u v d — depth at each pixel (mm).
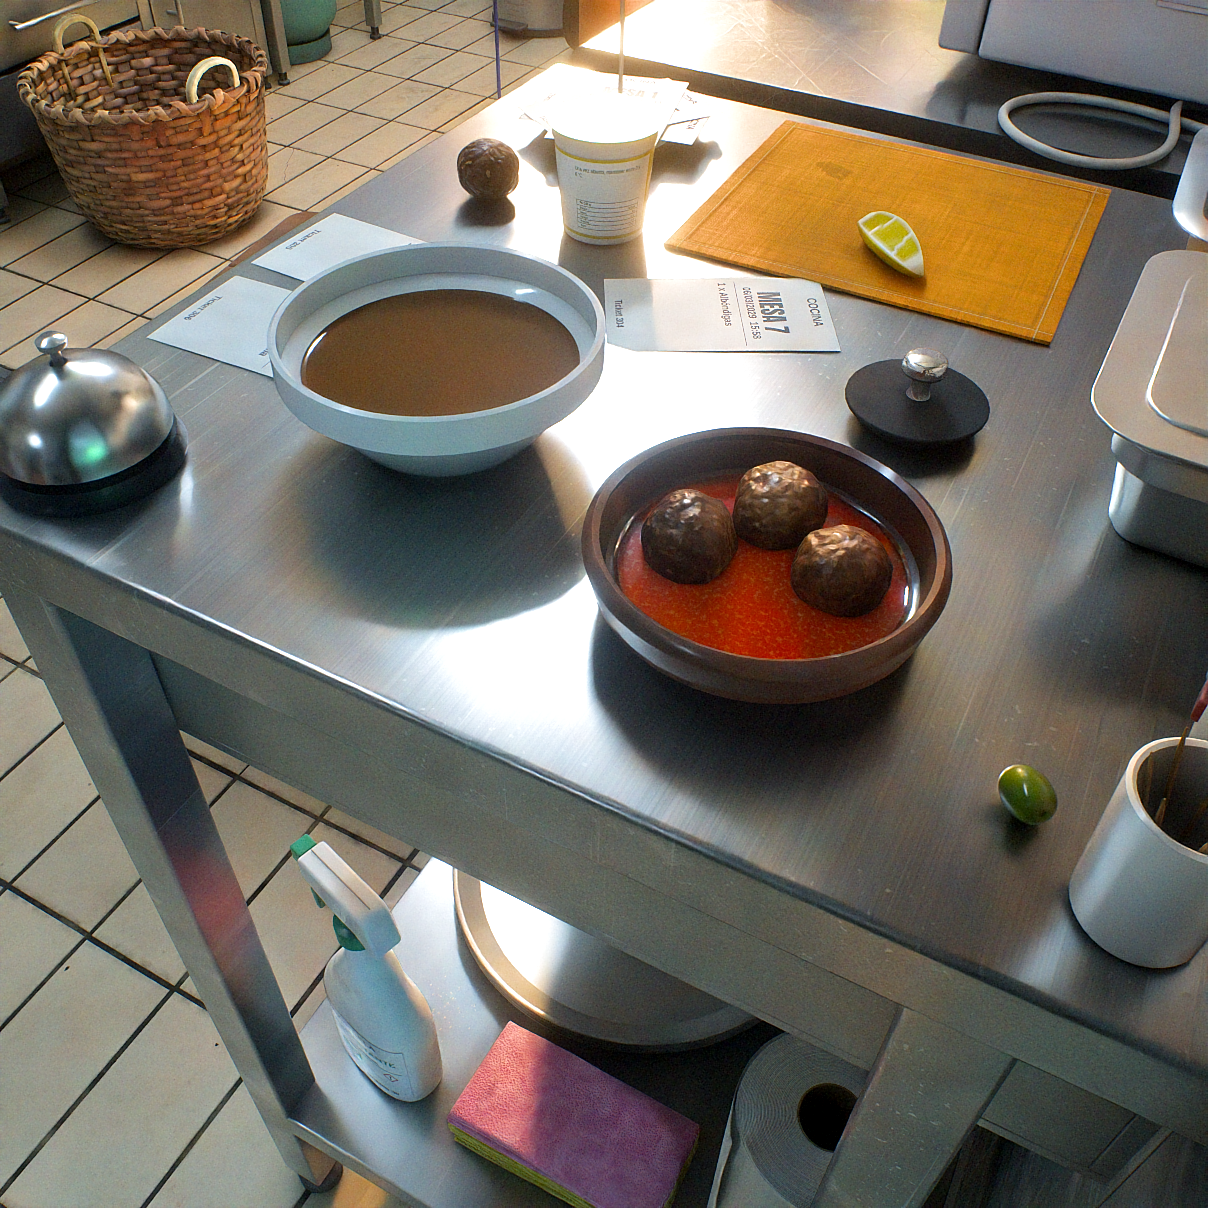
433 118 2900
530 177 730
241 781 1431
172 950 1264
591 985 1011
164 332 593
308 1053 981
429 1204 897
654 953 533
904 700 423
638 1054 986
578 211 653
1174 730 414
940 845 378
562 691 423
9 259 2359
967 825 384
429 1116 945
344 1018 902
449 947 1055
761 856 374
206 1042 1190
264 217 2502
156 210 2276
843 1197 507
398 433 448
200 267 2342
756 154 755
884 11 978
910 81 862
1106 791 395
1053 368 583
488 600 457
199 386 559
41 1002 1217
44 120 2183
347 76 3098
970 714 419
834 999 482
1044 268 652
